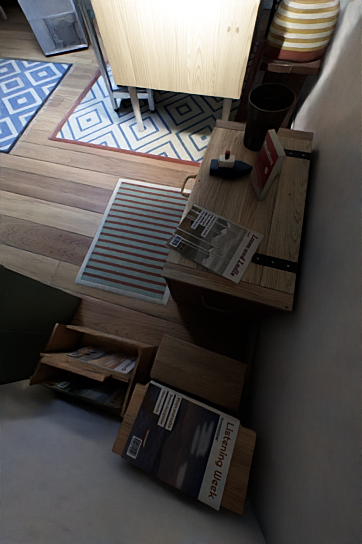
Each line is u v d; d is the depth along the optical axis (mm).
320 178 700
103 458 553
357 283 396
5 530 322
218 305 835
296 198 704
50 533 338
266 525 471
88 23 1209
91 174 1454
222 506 518
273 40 1001
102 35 1057
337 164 606
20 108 1777
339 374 378
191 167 1419
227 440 521
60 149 1567
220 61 1013
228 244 652
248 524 487
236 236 660
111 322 1070
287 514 413
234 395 738
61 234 1287
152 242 1220
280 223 673
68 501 402
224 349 989
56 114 1724
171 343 815
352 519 284
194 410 548
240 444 519
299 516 381
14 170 1517
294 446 449
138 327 1052
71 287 1154
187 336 1021
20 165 1532
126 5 931
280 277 607
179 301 1027
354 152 532
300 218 675
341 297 430
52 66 1988
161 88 1204
